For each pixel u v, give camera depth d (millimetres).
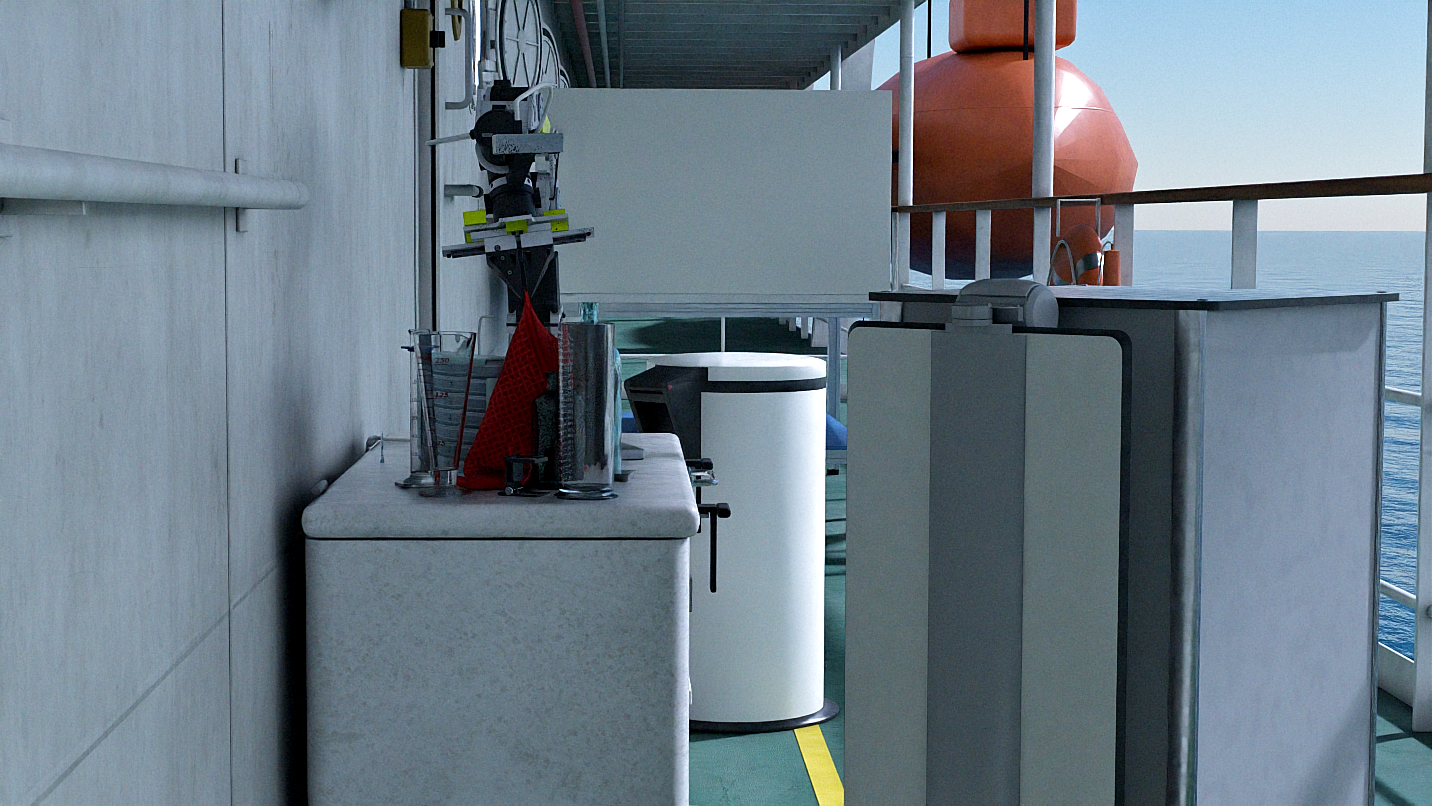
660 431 4427
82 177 1507
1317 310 2571
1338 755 2667
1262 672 2518
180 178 1848
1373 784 2730
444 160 5028
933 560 2469
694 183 7550
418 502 2930
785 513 4423
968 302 2421
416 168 4838
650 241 7556
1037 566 2400
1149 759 2443
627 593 2931
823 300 7607
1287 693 2565
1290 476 2543
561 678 2936
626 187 7539
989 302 2406
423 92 4884
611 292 7562
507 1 7011
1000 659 2420
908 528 2504
